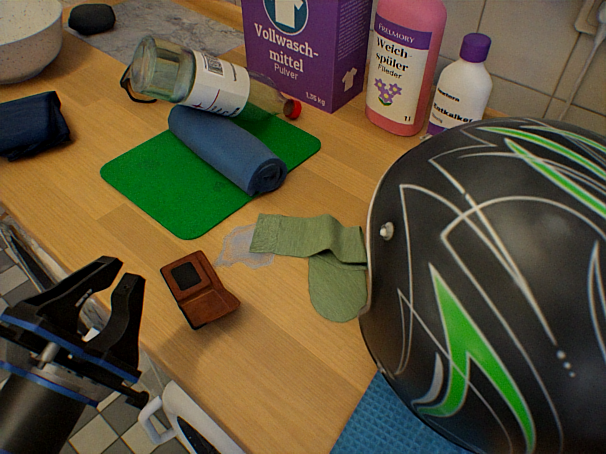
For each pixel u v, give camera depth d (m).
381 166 0.718
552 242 0.284
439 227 0.320
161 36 1.007
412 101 0.719
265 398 0.470
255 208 0.655
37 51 0.825
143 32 1.020
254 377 0.485
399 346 0.361
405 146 0.753
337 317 0.533
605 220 0.285
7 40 0.943
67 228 0.626
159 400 0.851
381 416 0.456
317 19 0.716
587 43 0.688
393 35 0.671
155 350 0.506
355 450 0.435
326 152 0.741
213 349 0.507
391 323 0.363
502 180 0.309
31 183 0.687
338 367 0.494
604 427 0.290
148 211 0.643
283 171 0.669
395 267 0.349
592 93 0.720
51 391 0.318
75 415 0.332
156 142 0.749
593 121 0.741
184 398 0.747
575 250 0.280
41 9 0.928
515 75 0.784
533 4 0.708
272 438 0.444
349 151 0.743
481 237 0.300
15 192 0.673
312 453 0.435
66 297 0.335
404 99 0.721
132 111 0.815
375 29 0.697
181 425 0.903
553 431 0.301
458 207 0.315
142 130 0.777
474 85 0.611
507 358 0.292
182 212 0.642
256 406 0.465
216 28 1.035
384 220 0.369
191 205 0.652
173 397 0.774
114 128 0.781
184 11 1.095
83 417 1.344
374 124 0.793
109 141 0.756
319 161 0.726
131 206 0.656
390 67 0.704
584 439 0.299
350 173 0.707
